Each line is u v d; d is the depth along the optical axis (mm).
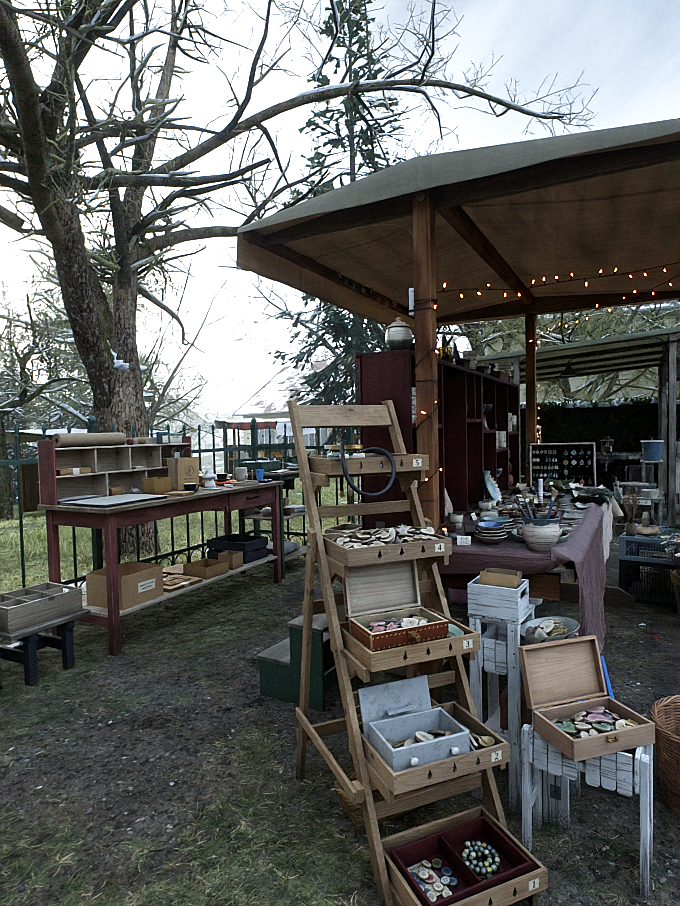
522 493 2118
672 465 5560
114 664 3140
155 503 3488
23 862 1690
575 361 7482
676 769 1795
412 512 2046
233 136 6403
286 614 3934
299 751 2042
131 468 3911
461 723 1764
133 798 1976
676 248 2790
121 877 1624
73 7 3169
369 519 2304
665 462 7431
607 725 1565
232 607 4120
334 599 1769
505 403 3838
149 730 2429
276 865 1648
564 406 9411
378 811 1575
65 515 3411
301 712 1985
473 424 3218
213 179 4059
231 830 1797
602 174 1872
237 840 1761
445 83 6277
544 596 2006
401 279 3312
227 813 1887
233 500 4205
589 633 1996
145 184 4086
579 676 1739
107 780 2083
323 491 11825
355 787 1559
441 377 2551
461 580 2144
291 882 1592
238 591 4534
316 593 4428
